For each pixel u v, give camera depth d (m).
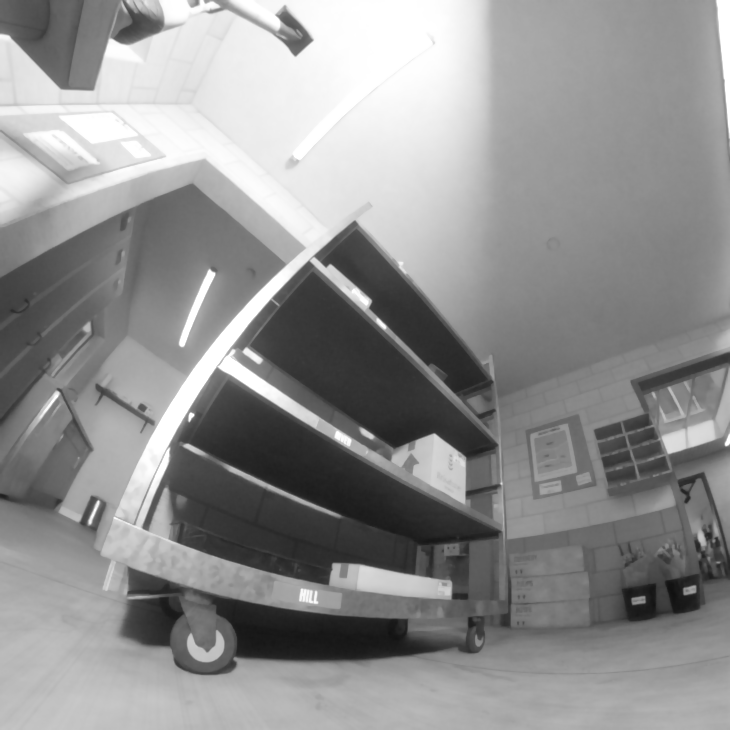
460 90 0.944
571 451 2.522
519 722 0.301
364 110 1.043
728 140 0.761
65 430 1.177
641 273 1.878
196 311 2.270
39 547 0.369
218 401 0.543
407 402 1.304
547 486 2.498
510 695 0.433
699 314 2.054
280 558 0.564
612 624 1.396
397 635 1.129
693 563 1.440
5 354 0.451
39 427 0.791
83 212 0.438
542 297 2.252
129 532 0.244
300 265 0.679
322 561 1.120
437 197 1.599
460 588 3.880
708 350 2.031
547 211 1.610
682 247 1.572
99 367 2.054
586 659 0.664
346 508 1.127
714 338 2.023
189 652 0.271
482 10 0.517
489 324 2.556
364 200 1.608
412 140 1.243
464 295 2.310
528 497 2.572
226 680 0.291
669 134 0.900
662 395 5.758
